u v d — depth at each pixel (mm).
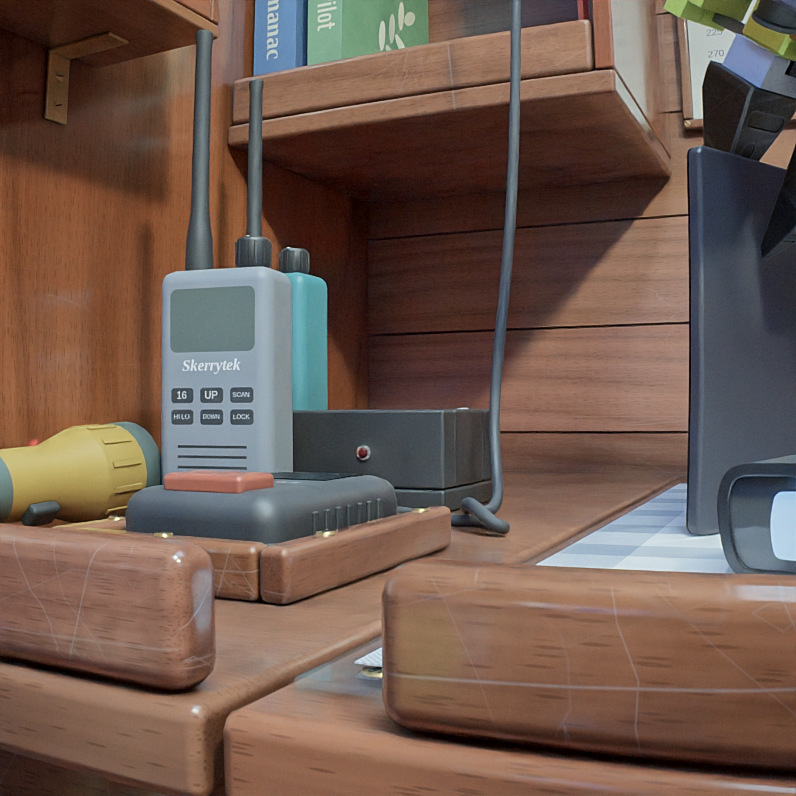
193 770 165
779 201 350
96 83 540
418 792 146
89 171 536
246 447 436
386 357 862
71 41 493
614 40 549
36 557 184
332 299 806
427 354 845
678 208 753
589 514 468
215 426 441
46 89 501
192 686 173
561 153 686
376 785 149
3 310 476
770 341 369
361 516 324
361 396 852
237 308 439
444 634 146
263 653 204
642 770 133
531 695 139
